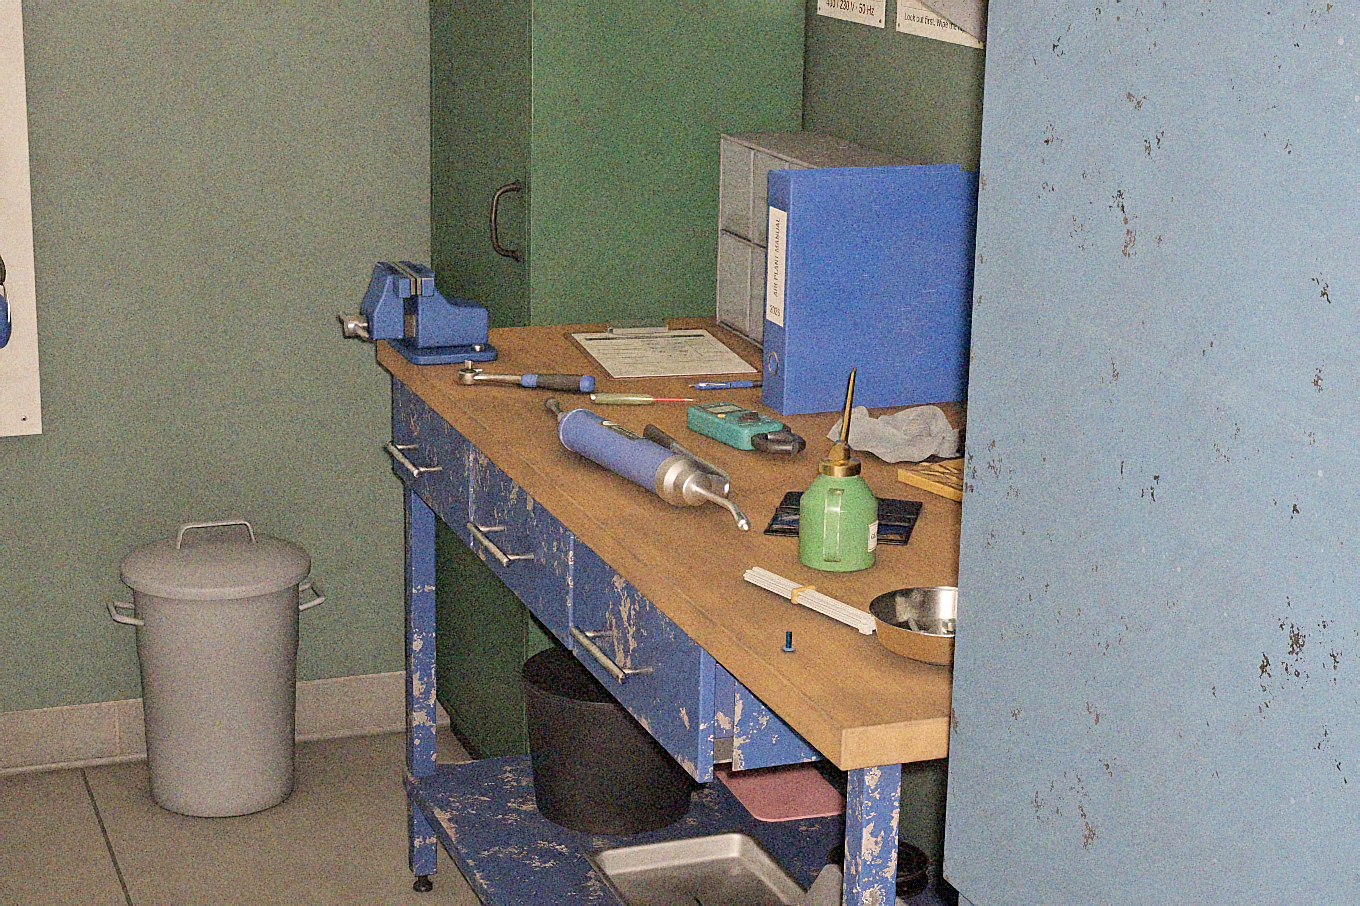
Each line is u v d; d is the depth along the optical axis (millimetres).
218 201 4230
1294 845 1474
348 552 4474
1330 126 1389
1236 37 1470
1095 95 1629
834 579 2588
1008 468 1782
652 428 3093
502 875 3511
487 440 3181
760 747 2575
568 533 2902
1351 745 1413
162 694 4137
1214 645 1541
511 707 4082
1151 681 1616
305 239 4301
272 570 4107
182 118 4173
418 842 3886
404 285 3495
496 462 3149
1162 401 1578
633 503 2853
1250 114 1462
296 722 4518
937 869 3563
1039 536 1746
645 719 2688
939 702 2239
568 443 3044
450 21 4130
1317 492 1426
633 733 3601
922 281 3314
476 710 4294
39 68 4070
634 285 3869
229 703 4122
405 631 4553
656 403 3330
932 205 3291
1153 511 1598
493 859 3564
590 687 3641
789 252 3225
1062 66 1667
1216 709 1545
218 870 3979
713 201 3881
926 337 3338
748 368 3528
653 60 3787
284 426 4372
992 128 1768
